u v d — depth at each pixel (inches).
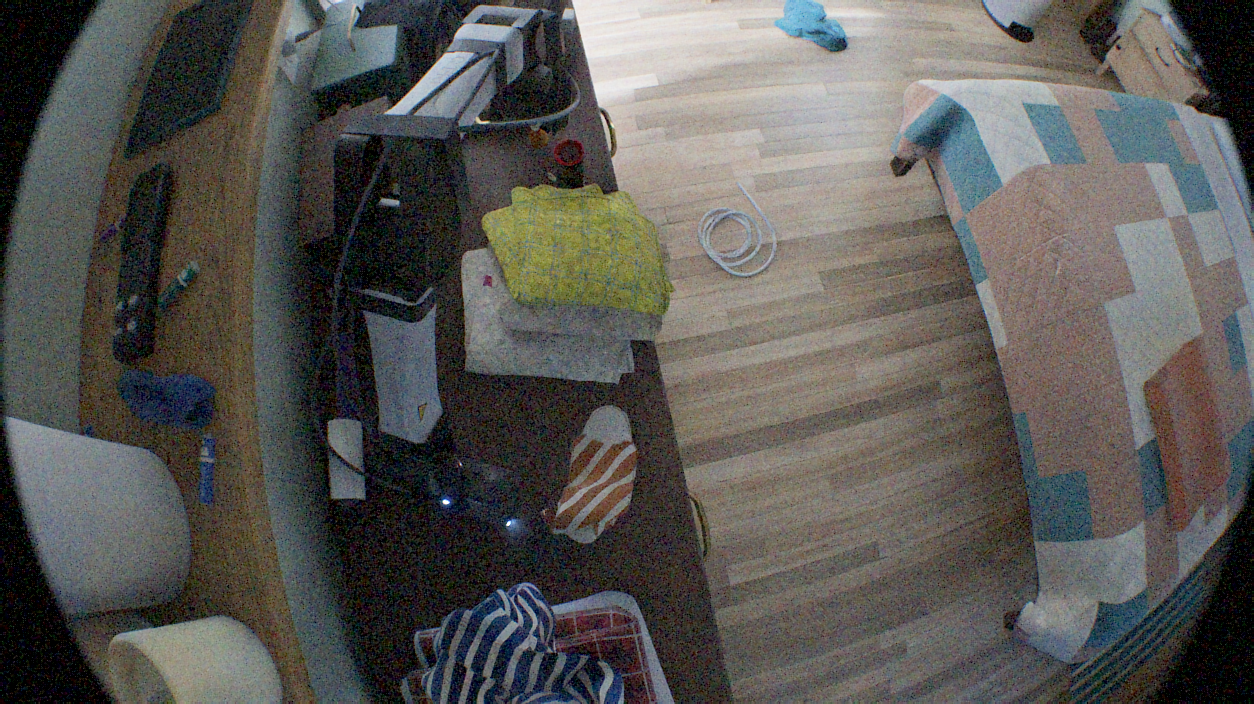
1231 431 38.64
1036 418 49.44
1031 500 50.95
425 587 26.60
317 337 29.68
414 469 22.58
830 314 65.65
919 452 61.79
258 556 10.65
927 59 76.28
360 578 26.57
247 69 14.00
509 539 27.34
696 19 76.44
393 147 16.04
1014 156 46.85
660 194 69.02
